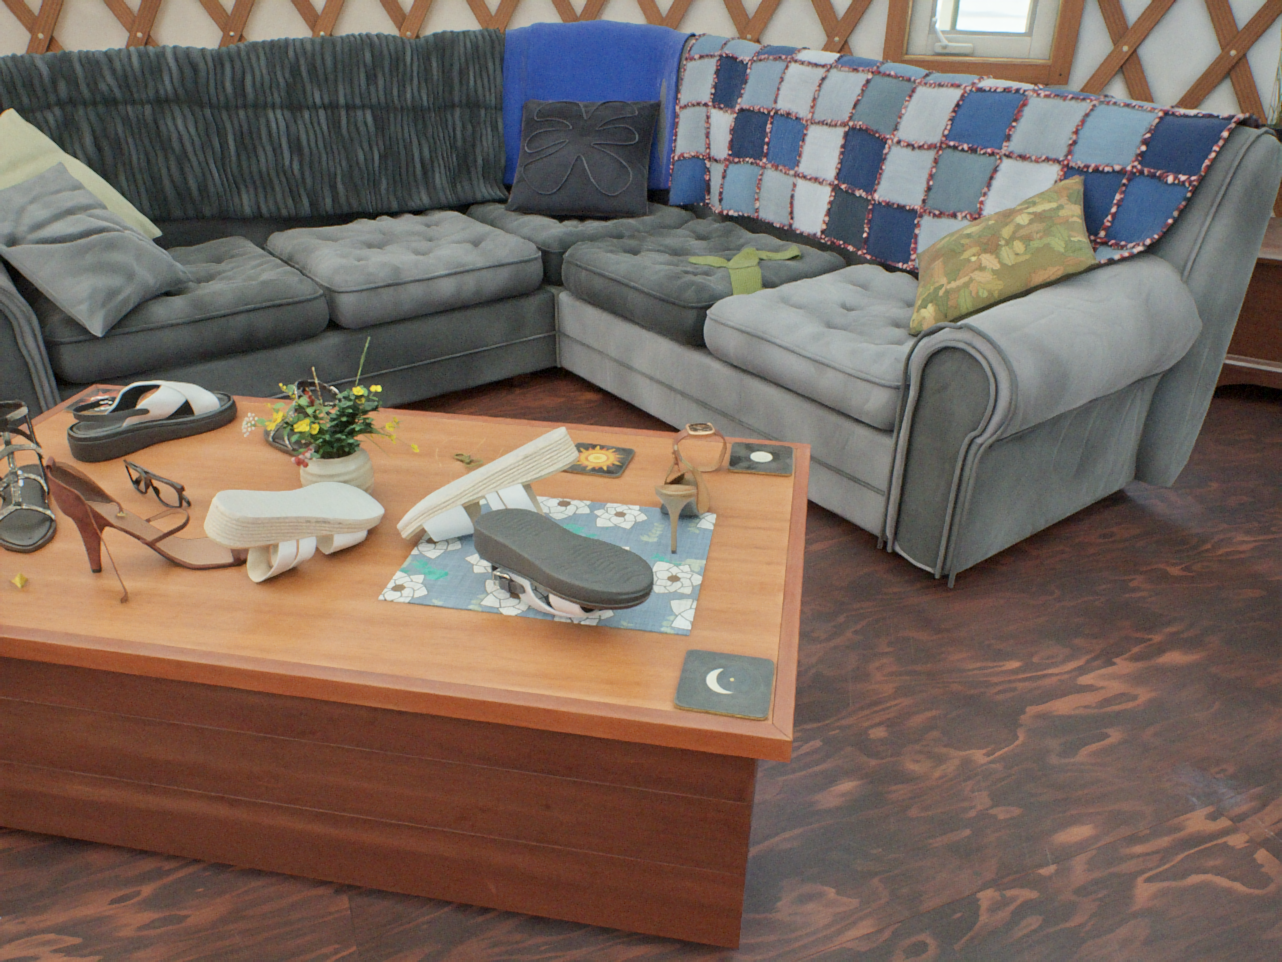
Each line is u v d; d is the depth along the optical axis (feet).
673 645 3.727
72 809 4.360
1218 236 6.232
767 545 4.370
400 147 9.517
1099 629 6.081
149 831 4.332
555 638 3.761
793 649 3.703
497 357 9.029
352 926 4.180
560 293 9.141
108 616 3.869
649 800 3.684
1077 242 6.162
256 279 7.952
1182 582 6.549
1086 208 6.749
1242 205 6.186
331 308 7.960
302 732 3.860
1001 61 10.562
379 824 4.028
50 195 6.936
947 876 4.428
